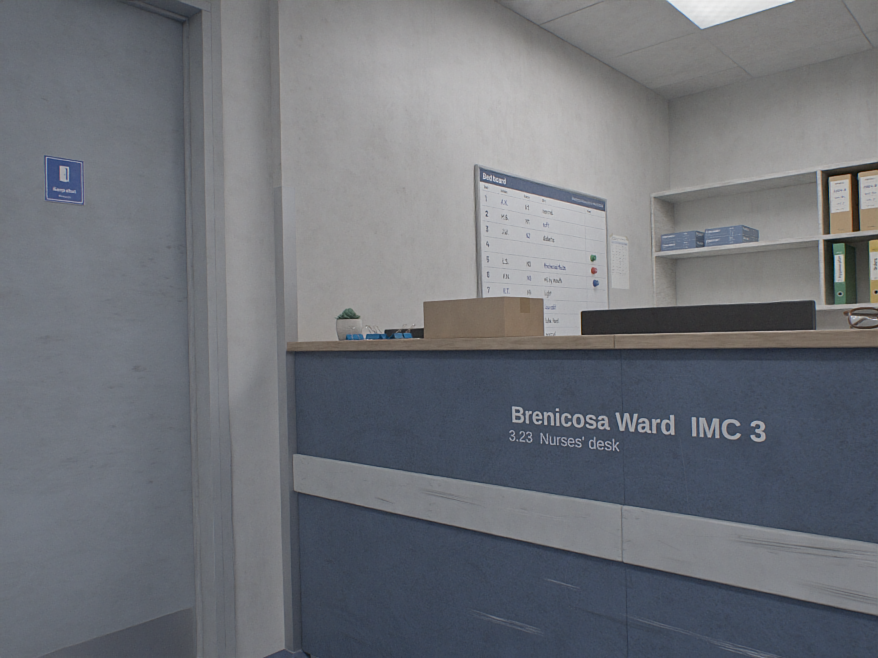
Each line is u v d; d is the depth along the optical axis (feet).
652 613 4.675
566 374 5.103
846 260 11.701
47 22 5.982
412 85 8.771
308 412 7.173
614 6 10.323
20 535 5.753
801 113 12.855
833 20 10.902
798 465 4.052
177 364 6.829
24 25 5.845
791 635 4.086
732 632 4.319
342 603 6.855
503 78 10.227
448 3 9.328
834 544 3.876
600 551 4.869
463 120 9.514
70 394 6.077
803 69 12.816
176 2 6.579
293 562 7.269
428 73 9.000
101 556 6.242
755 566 4.166
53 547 5.943
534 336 5.513
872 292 11.288
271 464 7.292
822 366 3.960
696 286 14.244
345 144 7.924
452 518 5.791
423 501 6.012
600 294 12.161
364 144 8.142
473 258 9.616
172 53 6.845
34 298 5.874
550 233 11.001
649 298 13.722
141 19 6.613
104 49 6.347
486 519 5.549
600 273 12.176
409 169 8.701
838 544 3.862
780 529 4.095
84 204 6.189
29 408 5.828
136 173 6.556
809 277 12.813
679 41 11.628
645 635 4.711
